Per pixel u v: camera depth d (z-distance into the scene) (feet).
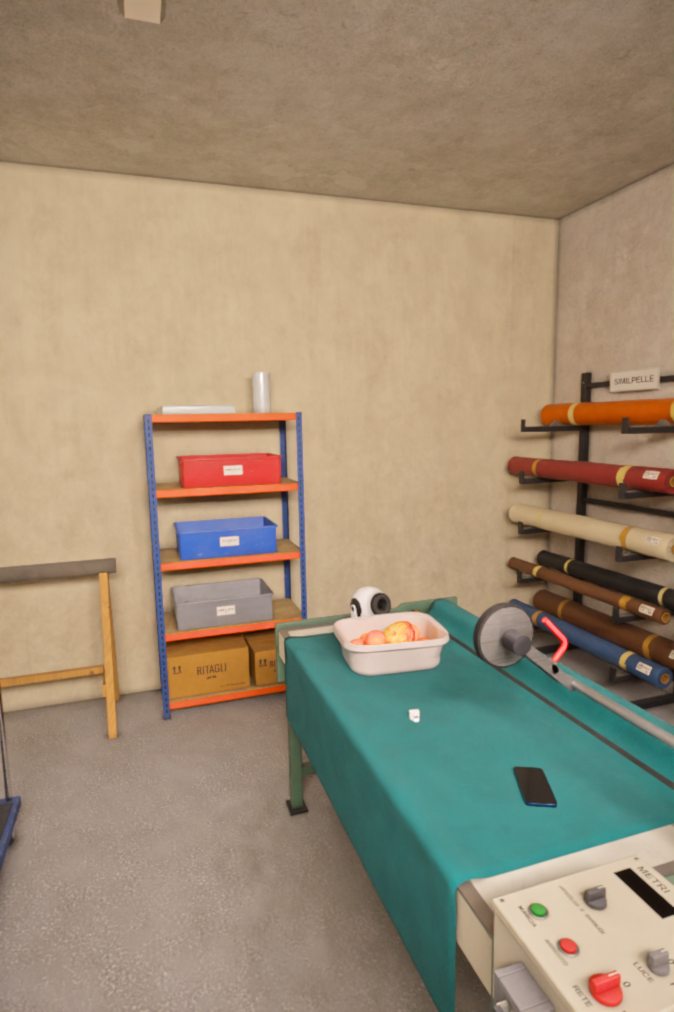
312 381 13.186
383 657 6.681
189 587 12.789
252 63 8.023
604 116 9.618
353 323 13.310
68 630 12.248
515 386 14.833
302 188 12.339
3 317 11.160
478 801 4.513
